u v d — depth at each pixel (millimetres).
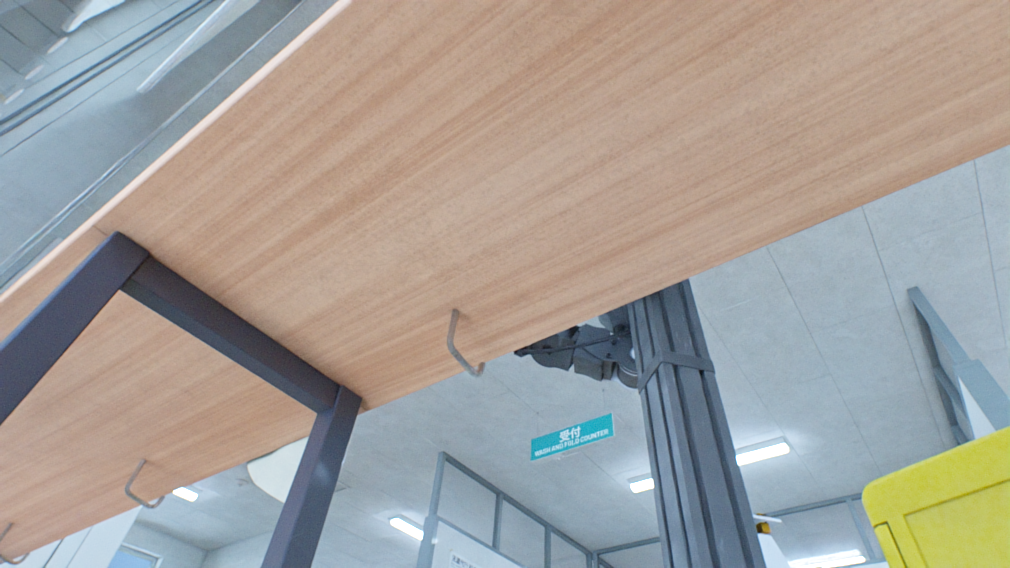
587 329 871
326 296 655
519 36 441
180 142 602
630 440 4058
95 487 1030
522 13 429
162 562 5509
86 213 2798
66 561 1558
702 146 501
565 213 559
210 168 538
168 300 616
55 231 2888
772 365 3406
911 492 1640
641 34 436
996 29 423
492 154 516
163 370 770
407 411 3913
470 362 730
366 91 478
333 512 5114
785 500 4605
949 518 1545
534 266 610
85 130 1014
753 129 488
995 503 1471
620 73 458
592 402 3748
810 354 3321
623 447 4129
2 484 1033
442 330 689
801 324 3146
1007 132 480
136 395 816
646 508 4803
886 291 2945
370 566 6022
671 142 500
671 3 420
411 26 439
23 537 1208
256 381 779
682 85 463
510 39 443
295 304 667
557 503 4802
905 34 428
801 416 3766
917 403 3612
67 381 797
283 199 561
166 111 1180
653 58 449
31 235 872
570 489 4616
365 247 600
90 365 769
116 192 2700
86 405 839
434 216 568
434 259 608
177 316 630
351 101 485
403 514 5081
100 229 598
